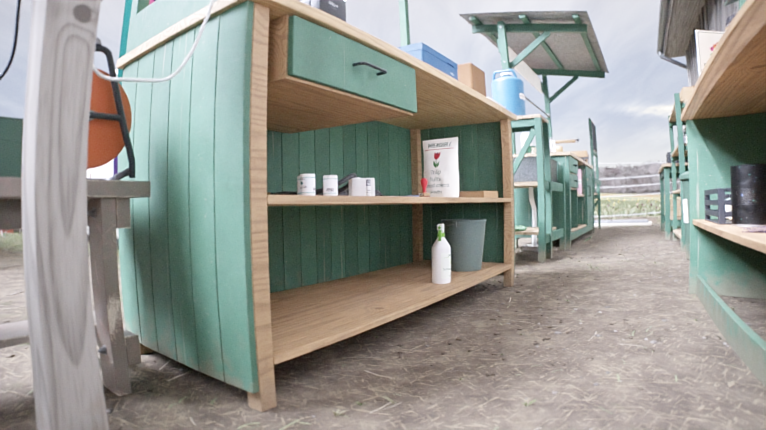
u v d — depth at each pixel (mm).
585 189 5018
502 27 4247
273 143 1745
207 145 946
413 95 1396
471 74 2175
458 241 2071
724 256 1593
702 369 908
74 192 599
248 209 884
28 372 977
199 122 966
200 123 964
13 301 1770
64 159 586
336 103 1239
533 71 5870
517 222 4212
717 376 868
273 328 1149
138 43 1177
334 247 2033
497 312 1729
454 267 2094
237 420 837
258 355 886
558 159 3965
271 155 1736
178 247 1017
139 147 1140
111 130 975
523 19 4065
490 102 1956
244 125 878
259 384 884
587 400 834
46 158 562
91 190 868
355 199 1168
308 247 1895
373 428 814
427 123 2425
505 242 2277
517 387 964
